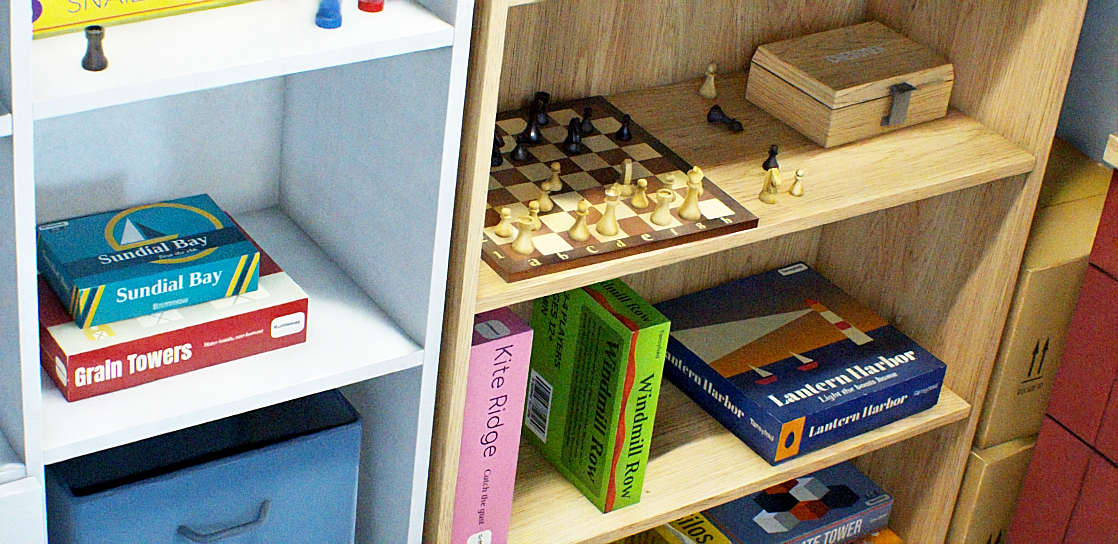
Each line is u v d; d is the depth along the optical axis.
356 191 2.039
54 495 1.915
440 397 2.042
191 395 1.872
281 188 2.192
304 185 2.141
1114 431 2.511
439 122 1.864
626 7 2.369
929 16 2.521
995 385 2.666
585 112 2.289
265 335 1.938
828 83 2.350
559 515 2.308
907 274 2.665
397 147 1.944
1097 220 2.710
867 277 2.736
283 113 2.147
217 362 1.919
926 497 2.728
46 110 1.597
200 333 1.889
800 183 2.247
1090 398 2.535
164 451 2.249
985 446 2.717
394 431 2.085
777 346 2.553
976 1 2.444
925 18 2.528
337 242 2.102
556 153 2.246
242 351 1.931
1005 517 2.808
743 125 2.395
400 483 2.100
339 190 2.072
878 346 2.582
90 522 1.892
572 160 2.236
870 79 2.376
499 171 2.193
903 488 2.765
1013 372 2.661
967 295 2.574
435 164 1.888
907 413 2.561
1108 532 2.556
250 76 1.700
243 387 1.894
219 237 1.936
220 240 1.932
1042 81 2.380
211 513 1.979
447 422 2.041
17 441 1.772
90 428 1.807
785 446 2.428
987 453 2.715
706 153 2.317
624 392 2.229
